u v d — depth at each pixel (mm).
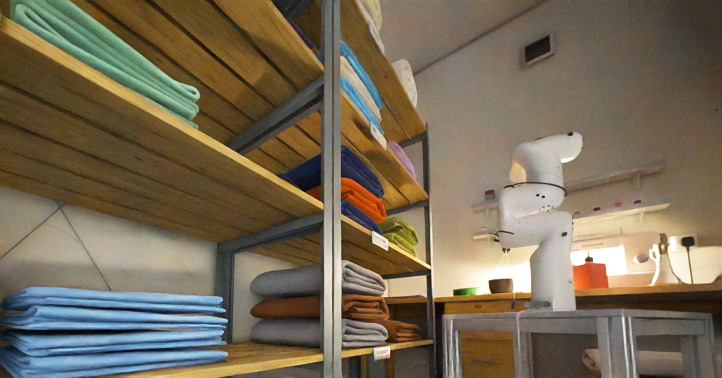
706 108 1317
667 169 1380
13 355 415
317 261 1316
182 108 486
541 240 822
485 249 1855
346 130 984
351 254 1179
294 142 1052
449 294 1977
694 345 677
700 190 1311
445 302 1536
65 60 325
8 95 368
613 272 1472
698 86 1337
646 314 573
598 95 1558
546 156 834
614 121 1510
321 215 734
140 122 415
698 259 1301
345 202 887
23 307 426
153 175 564
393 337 1130
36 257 666
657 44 1431
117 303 396
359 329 931
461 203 1970
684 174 1345
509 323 743
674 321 614
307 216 766
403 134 1568
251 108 888
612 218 1489
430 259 1502
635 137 1457
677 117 1371
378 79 1219
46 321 352
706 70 1325
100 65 406
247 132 977
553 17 1712
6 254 622
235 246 978
